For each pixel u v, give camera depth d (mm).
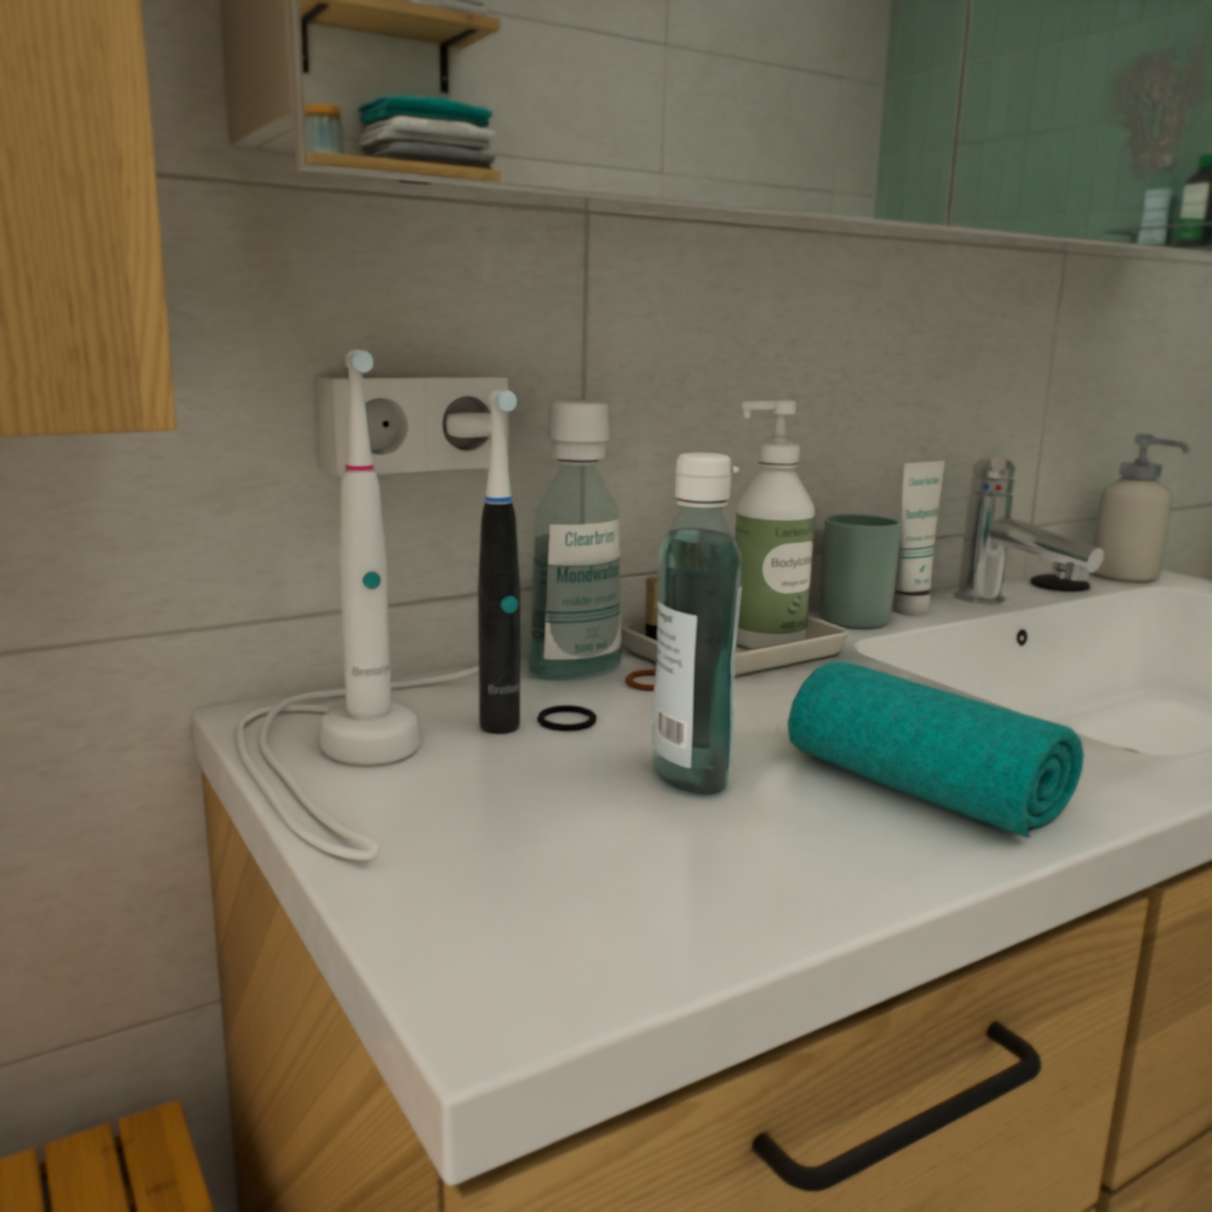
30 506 674
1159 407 1289
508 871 538
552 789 634
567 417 784
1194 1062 700
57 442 674
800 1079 484
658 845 568
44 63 411
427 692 797
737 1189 479
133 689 733
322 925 499
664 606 620
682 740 621
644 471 914
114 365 448
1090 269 1162
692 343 910
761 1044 461
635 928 489
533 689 808
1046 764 585
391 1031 423
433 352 792
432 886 522
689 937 482
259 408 735
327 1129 558
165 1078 812
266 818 591
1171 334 1267
